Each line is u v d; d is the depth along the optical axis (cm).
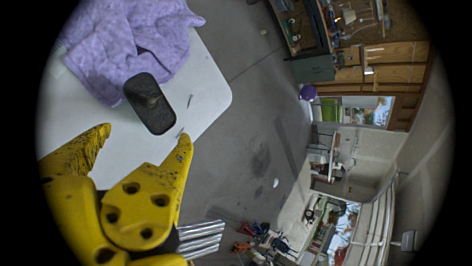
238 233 153.5
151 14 14.3
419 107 115.1
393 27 83.8
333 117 766.5
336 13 125.4
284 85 200.9
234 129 131.4
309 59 182.7
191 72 24.5
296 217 377.8
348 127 264.3
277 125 193.1
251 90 144.1
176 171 5.5
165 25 16.9
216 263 125.9
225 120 122.0
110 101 13.5
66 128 9.0
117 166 15.6
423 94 99.7
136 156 18.2
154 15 15.2
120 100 12.2
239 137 137.6
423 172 91.6
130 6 11.1
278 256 300.4
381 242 117.9
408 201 110.8
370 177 310.4
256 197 173.8
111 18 8.9
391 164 223.6
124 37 11.5
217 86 29.9
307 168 358.9
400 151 183.7
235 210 144.1
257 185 171.7
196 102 26.5
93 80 11.3
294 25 181.3
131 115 17.2
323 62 171.1
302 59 190.4
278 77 185.3
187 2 73.4
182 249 21.9
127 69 15.1
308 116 309.4
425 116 99.2
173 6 17.0
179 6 18.2
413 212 88.1
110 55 11.4
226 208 132.7
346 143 300.0
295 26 181.9
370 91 178.6
